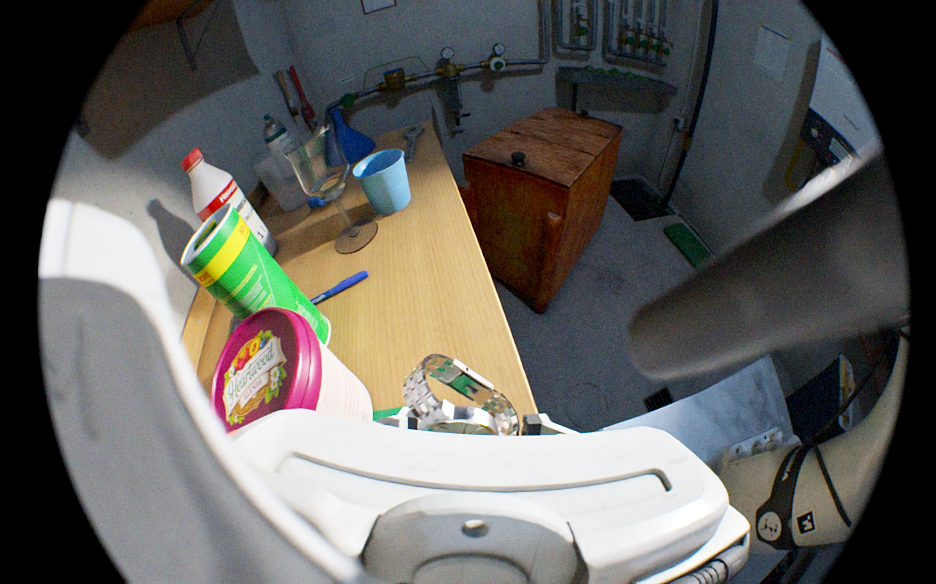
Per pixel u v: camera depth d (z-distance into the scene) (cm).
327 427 9.6
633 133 154.8
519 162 76.0
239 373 12.9
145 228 17.4
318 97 95.9
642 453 8.3
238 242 14.5
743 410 23.1
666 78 111.3
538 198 79.2
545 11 77.1
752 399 23.4
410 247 33.7
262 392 12.1
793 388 69.4
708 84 81.2
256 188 51.5
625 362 104.2
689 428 24.6
